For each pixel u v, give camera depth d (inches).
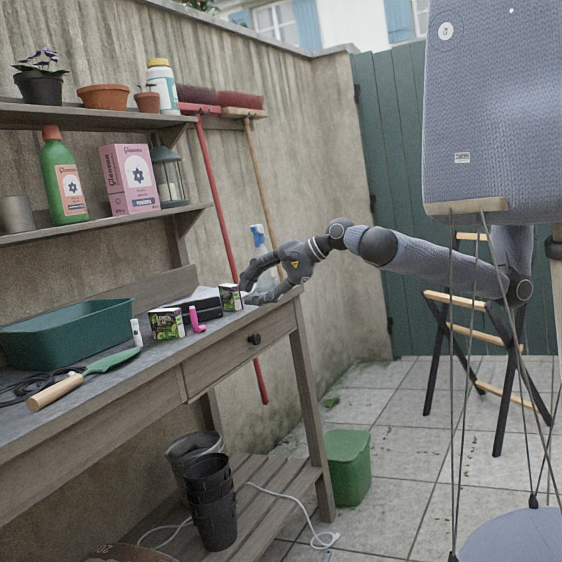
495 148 36.10
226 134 88.63
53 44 59.34
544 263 109.95
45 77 49.94
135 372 41.31
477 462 80.52
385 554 64.16
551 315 111.48
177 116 65.37
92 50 64.29
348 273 128.30
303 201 112.56
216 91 87.00
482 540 54.13
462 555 52.85
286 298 63.49
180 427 73.01
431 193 40.51
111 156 58.17
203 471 59.06
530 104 33.82
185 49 80.54
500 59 35.06
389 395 109.18
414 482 77.86
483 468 78.74
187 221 71.09
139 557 50.14
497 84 35.51
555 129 32.84
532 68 33.97
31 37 56.90
